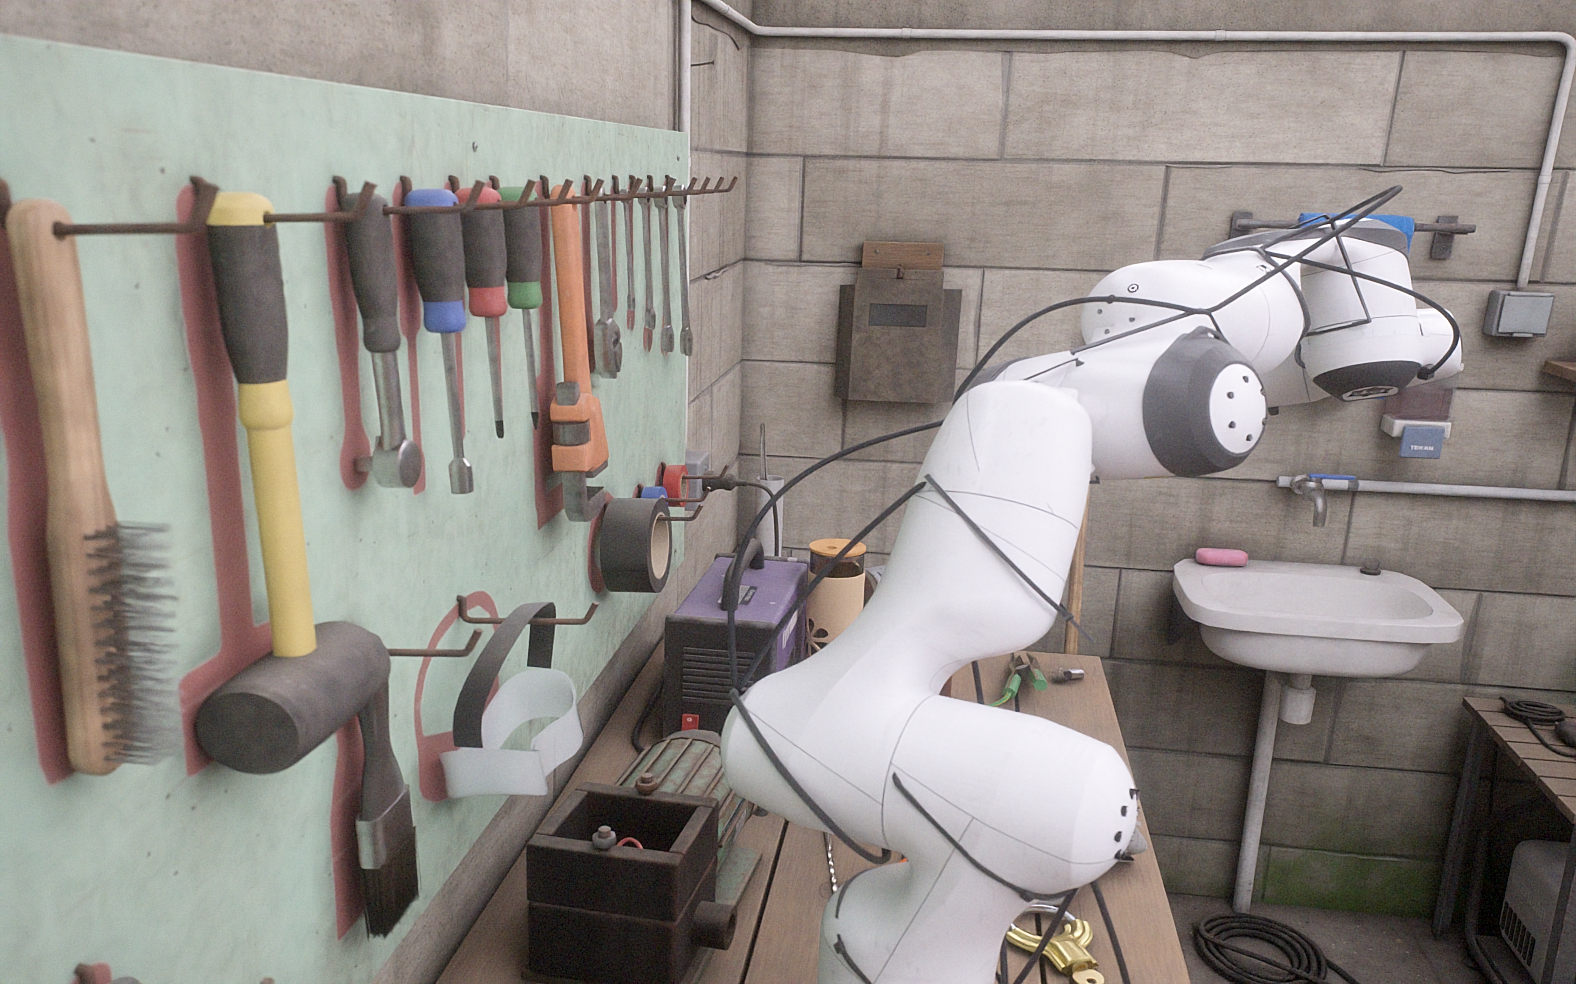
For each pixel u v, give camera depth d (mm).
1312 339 1191
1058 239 2322
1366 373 1163
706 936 1085
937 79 2271
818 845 1323
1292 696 2283
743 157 2311
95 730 542
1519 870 2372
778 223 2375
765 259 2399
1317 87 2203
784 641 1556
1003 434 830
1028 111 2269
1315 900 2626
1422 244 2252
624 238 1389
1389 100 2195
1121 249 2314
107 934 598
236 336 620
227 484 662
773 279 2407
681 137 1629
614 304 1365
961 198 2323
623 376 1424
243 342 620
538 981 1095
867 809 775
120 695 538
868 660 800
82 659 530
